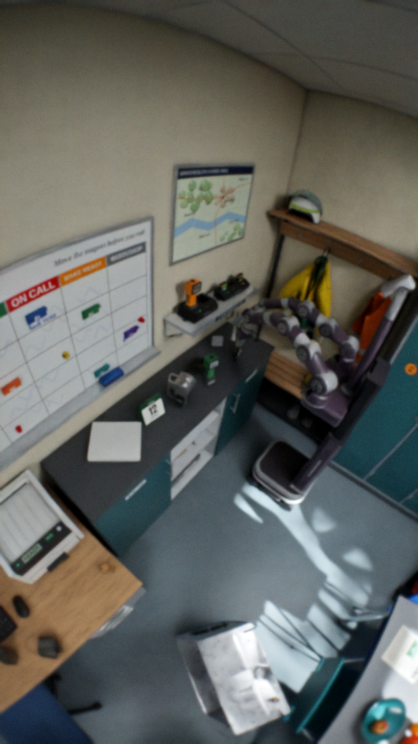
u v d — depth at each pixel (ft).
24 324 2.875
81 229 2.899
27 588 3.227
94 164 2.527
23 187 2.088
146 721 3.309
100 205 2.910
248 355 6.436
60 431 4.291
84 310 3.490
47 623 2.945
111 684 3.806
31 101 1.583
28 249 2.510
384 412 5.911
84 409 4.543
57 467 4.162
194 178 3.756
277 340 8.847
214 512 6.874
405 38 1.050
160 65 2.187
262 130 4.221
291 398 9.405
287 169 5.630
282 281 7.662
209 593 5.509
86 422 4.742
